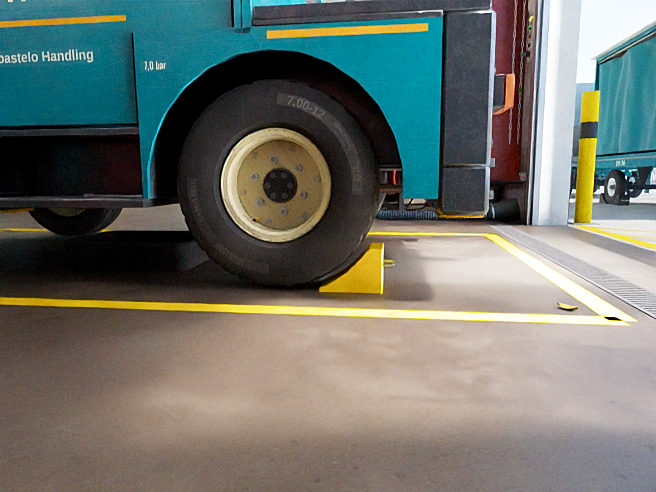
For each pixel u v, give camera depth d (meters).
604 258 2.080
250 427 0.701
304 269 1.493
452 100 1.334
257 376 0.879
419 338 1.078
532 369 0.903
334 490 0.560
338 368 0.913
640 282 1.618
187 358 0.968
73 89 1.487
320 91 1.419
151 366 0.928
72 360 0.961
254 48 1.387
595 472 0.591
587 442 0.657
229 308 1.328
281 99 1.425
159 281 1.678
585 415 0.730
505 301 1.387
